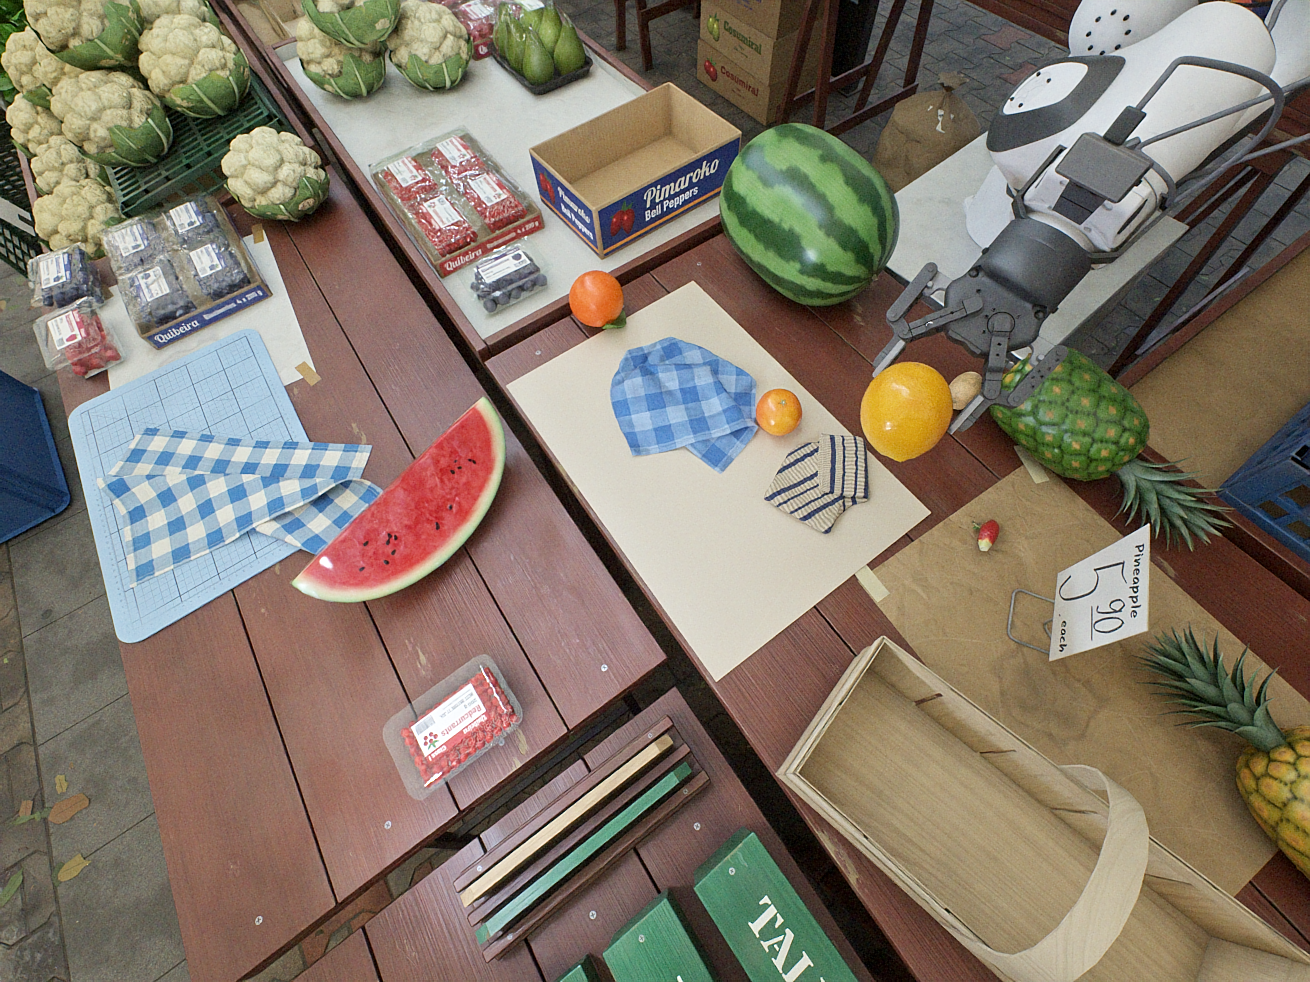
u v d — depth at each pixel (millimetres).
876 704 602
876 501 709
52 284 967
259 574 764
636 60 2871
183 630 733
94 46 988
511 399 807
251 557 773
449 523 736
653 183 906
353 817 626
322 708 681
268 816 630
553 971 589
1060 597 608
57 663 1566
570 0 3191
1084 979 494
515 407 802
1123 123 338
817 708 604
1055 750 576
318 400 896
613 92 1192
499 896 588
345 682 694
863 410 507
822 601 657
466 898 558
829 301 798
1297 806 480
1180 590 645
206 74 1037
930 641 631
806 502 697
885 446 498
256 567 765
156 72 1017
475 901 586
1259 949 462
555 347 848
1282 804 490
